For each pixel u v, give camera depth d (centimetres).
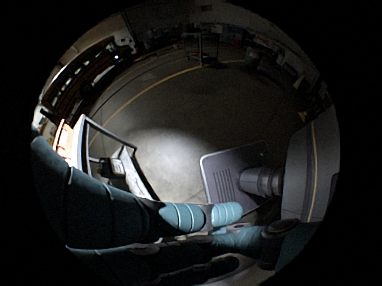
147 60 216.0
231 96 106.8
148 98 122.9
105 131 51.1
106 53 138.0
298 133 10.0
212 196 51.4
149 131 103.3
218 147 88.5
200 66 143.1
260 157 53.7
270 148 79.6
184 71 139.3
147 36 290.9
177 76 134.7
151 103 117.9
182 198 78.4
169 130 100.1
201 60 122.8
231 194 49.8
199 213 5.5
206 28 258.0
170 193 80.9
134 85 148.2
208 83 119.2
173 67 152.5
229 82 117.6
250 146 57.1
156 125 104.4
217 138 91.2
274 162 74.1
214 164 57.2
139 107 119.4
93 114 153.1
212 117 99.0
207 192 52.6
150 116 110.1
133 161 94.8
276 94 104.4
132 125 110.4
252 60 99.9
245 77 122.6
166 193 81.3
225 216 5.7
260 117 92.6
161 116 107.5
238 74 126.5
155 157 93.0
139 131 105.4
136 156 96.1
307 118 75.1
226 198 49.7
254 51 70.7
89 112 168.2
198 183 81.0
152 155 94.0
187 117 102.5
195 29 299.8
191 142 93.2
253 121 92.1
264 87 111.5
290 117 85.8
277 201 56.4
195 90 115.9
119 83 176.5
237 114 97.1
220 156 58.1
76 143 20.4
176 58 177.5
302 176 5.8
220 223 5.5
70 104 123.6
